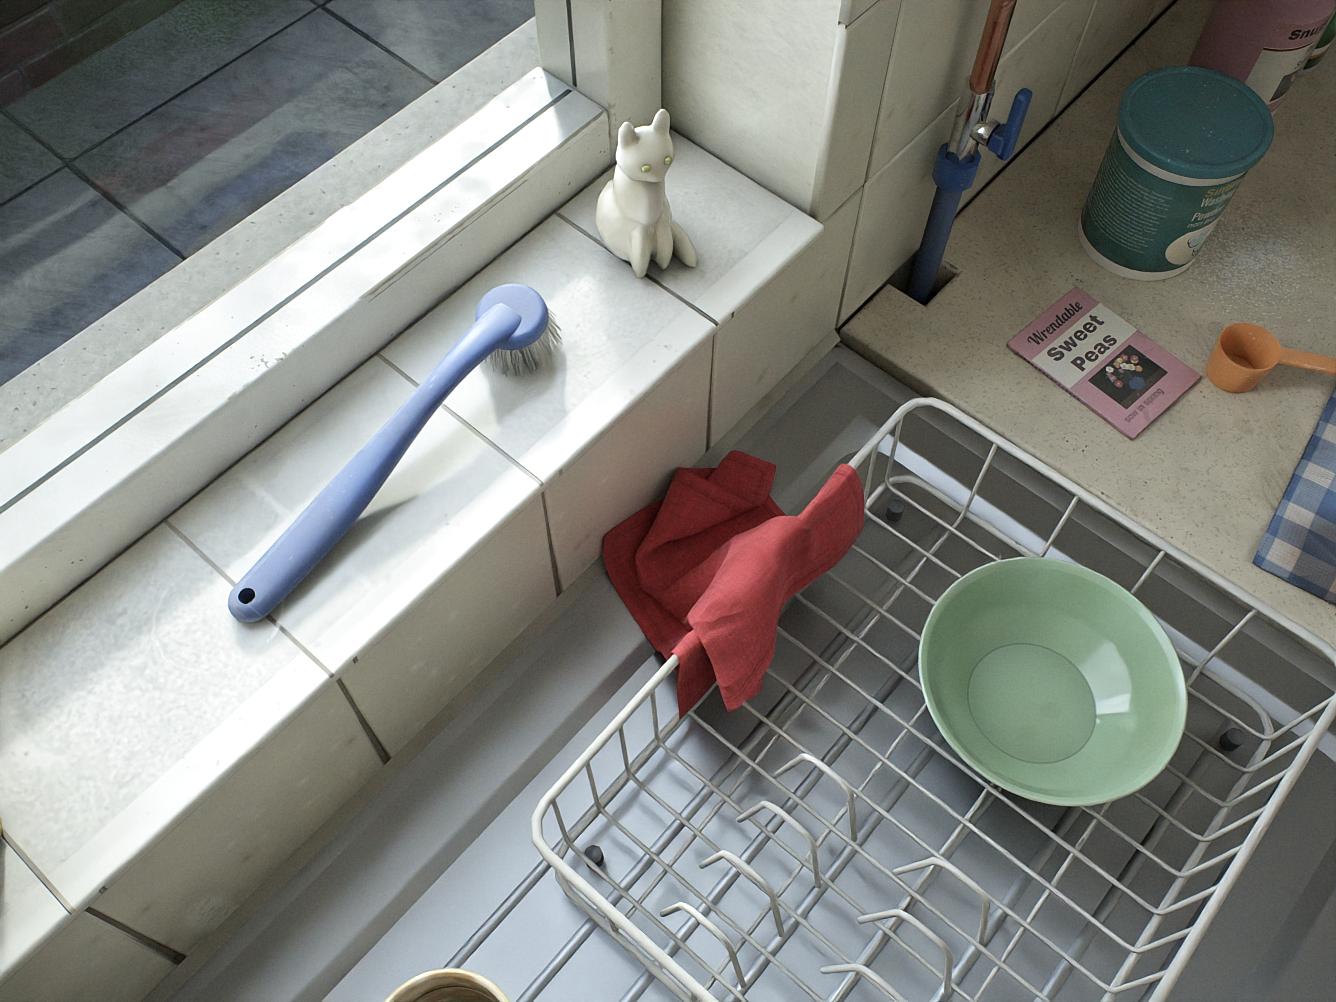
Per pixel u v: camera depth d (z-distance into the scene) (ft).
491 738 2.545
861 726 2.582
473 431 2.267
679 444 2.711
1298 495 2.842
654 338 2.382
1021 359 3.056
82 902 1.837
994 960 2.286
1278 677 2.632
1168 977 2.010
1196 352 3.072
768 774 2.460
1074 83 3.443
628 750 2.556
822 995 2.317
